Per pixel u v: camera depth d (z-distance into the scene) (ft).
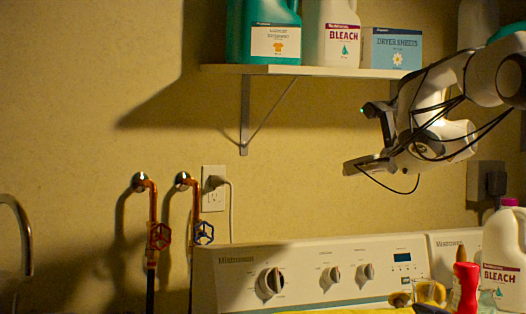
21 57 8.804
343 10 10.045
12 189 8.826
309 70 9.295
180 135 9.682
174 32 9.587
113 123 9.303
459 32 11.256
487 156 11.872
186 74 9.680
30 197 8.917
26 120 8.859
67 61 9.032
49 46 8.935
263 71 9.100
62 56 9.004
